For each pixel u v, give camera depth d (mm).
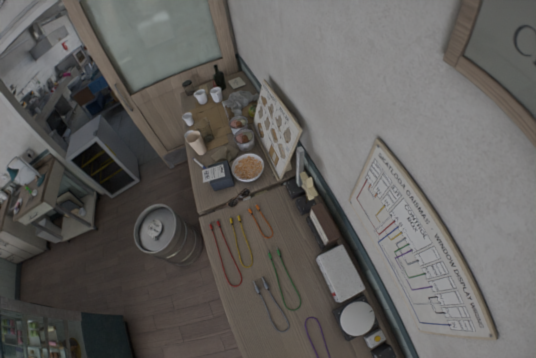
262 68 1141
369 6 281
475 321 225
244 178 1027
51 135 1749
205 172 1033
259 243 892
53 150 1438
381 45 310
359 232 721
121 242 1868
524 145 131
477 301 226
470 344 238
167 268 1705
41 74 2847
